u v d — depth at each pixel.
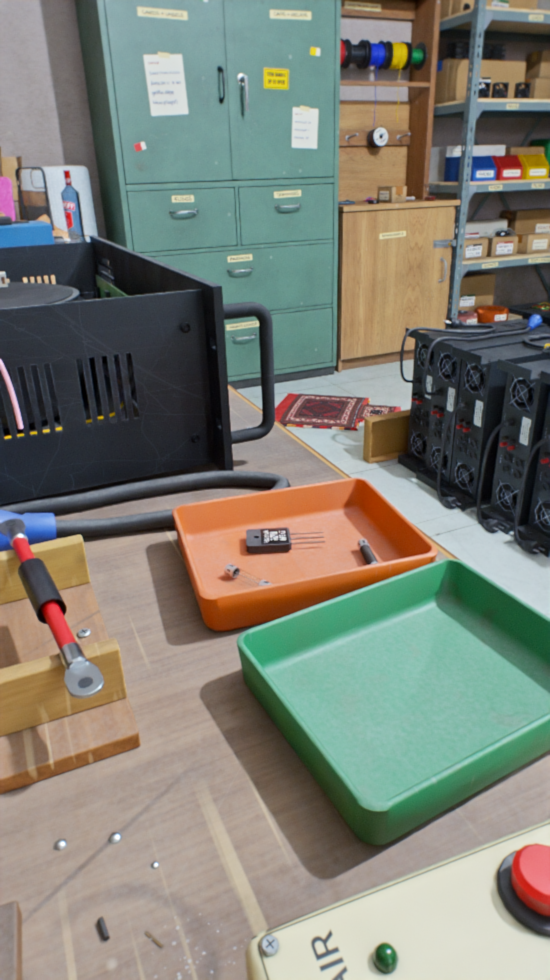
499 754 0.231
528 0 3.482
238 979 0.187
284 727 0.258
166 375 0.465
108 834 0.230
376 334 3.525
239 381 3.309
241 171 2.897
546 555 1.823
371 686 0.287
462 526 1.992
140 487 0.464
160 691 0.293
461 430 2.075
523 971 0.153
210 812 0.236
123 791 0.246
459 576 0.337
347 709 0.276
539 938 0.160
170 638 0.326
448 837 0.225
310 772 0.246
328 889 0.210
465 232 3.863
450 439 2.145
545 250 3.848
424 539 0.358
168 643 0.323
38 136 2.953
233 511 0.413
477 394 1.972
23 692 0.256
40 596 0.284
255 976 0.156
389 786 0.241
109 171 2.850
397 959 0.154
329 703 0.279
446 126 3.728
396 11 3.337
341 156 3.521
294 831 0.229
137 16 2.514
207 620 0.324
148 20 2.534
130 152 2.689
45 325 0.420
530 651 0.301
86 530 0.411
